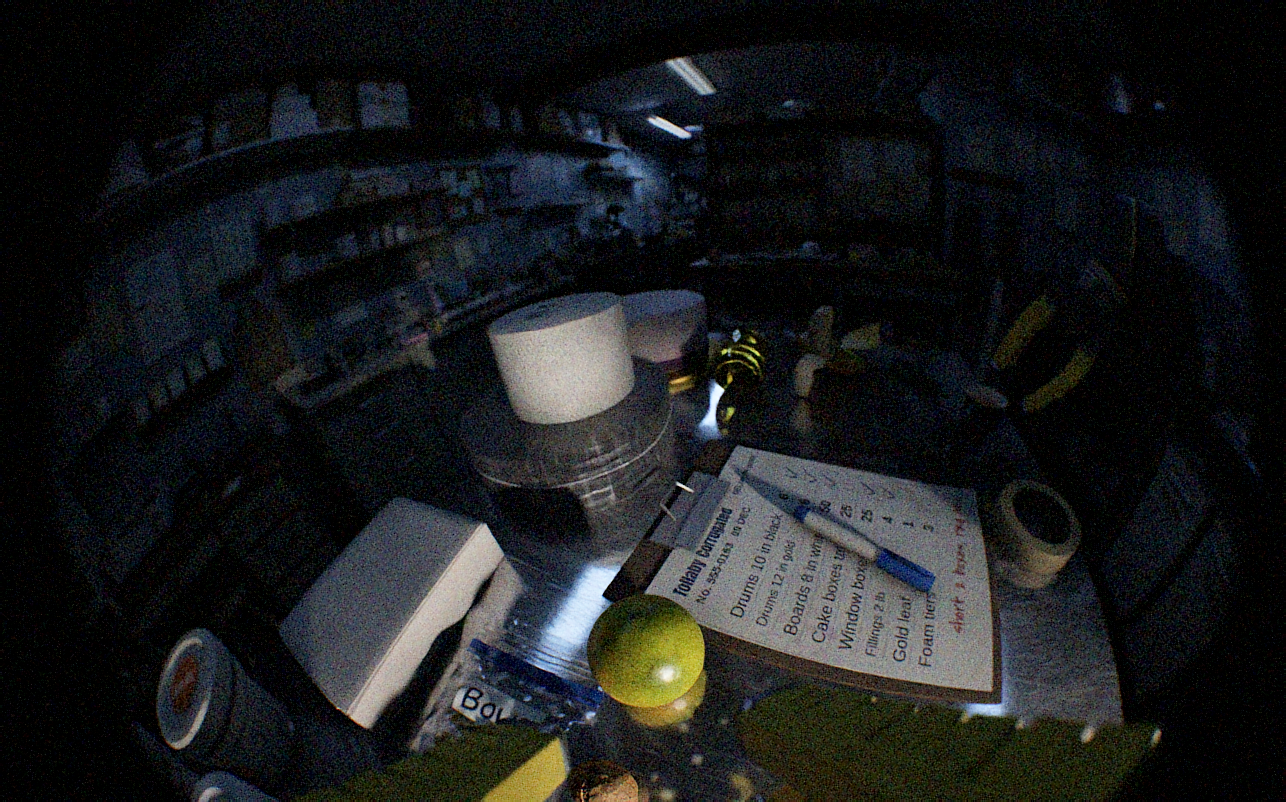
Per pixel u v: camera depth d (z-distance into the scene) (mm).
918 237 1635
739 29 1240
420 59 1060
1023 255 1288
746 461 374
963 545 222
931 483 293
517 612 248
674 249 5113
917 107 1141
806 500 311
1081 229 948
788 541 275
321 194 1116
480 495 382
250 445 848
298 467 1240
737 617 224
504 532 328
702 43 1361
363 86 905
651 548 292
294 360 1178
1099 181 691
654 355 558
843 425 409
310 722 126
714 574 259
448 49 1078
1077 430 1019
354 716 122
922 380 446
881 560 224
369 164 1308
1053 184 944
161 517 388
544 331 302
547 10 1000
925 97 1266
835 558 250
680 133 3770
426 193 1572
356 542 255
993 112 947
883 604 204
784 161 1763
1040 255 1217
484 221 2203
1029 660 118
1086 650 90
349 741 126
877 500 292
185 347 620
